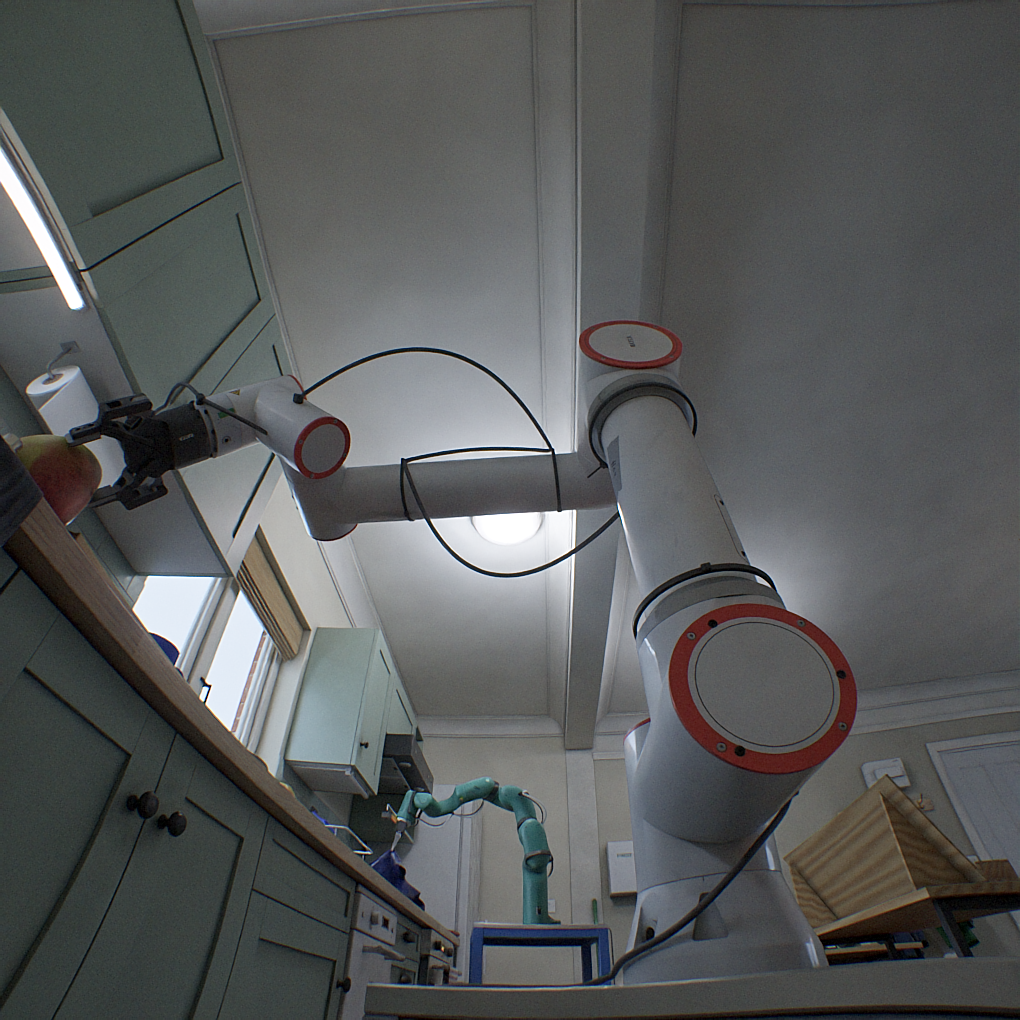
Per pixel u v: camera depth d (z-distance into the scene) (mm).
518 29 1438
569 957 2984
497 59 1497
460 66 1510
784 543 2927
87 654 544
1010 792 3450
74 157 784
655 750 353
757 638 334
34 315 871
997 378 2197
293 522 2477
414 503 722
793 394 2308
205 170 1158
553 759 4036
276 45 1444
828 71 1476
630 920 3134
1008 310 1977
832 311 2041
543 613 3319
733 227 1846
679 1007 220
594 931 1683
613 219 1630
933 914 1386
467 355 2215
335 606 2970
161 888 619
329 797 2629
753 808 310
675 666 324
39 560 460
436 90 1558
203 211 1169
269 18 1382
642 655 391
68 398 864
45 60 731
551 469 725
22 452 487
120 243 898
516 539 2793
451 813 2241
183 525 1241
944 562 3062
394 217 1842
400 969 1649
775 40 1430
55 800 482
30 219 733
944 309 1996
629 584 3142
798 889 1860
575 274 1867
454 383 2300
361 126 1626
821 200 1754
